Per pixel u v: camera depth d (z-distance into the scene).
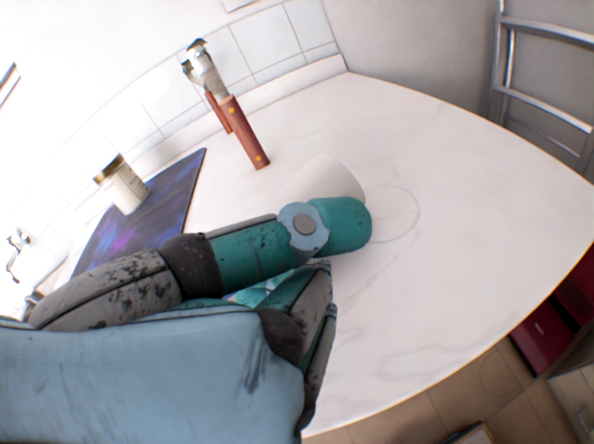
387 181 0.216
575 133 0.450
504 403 0.510
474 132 0.216
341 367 0.125
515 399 0.497
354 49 0.507
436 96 0.641
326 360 0.071
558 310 0.560
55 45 0.278
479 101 0.687
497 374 0.596
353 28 0.471
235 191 0.305
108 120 0.441
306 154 0.302
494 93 0.609
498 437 0.437
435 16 0.470
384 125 0.286
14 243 0.449
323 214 0.075
